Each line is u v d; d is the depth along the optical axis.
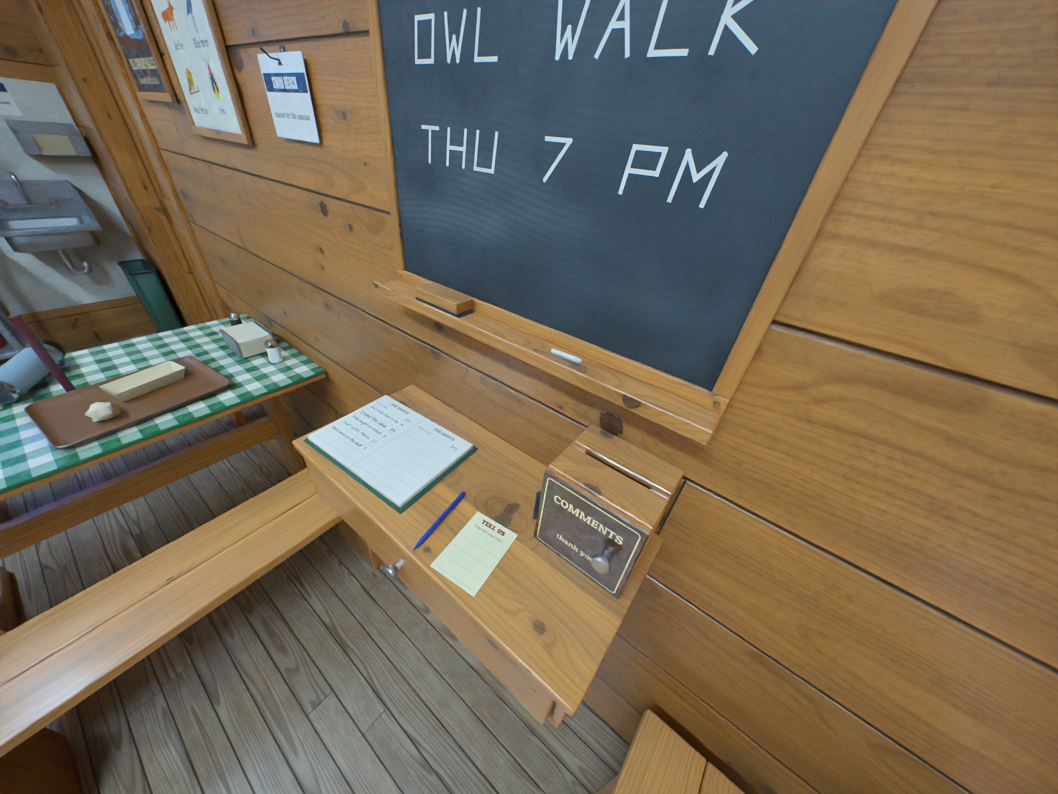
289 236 1.109
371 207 0.803
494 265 0.638
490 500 0.709
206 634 1.259
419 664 1.242
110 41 1.322
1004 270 0.308
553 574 0.597
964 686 0.463
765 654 0.641
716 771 0.761
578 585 0.586
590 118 0.446
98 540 1.494
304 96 0.767
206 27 0.886
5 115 2.036
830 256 0.372
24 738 0.731
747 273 0.412
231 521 1.131
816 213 0.352
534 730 1.128
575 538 0.570
